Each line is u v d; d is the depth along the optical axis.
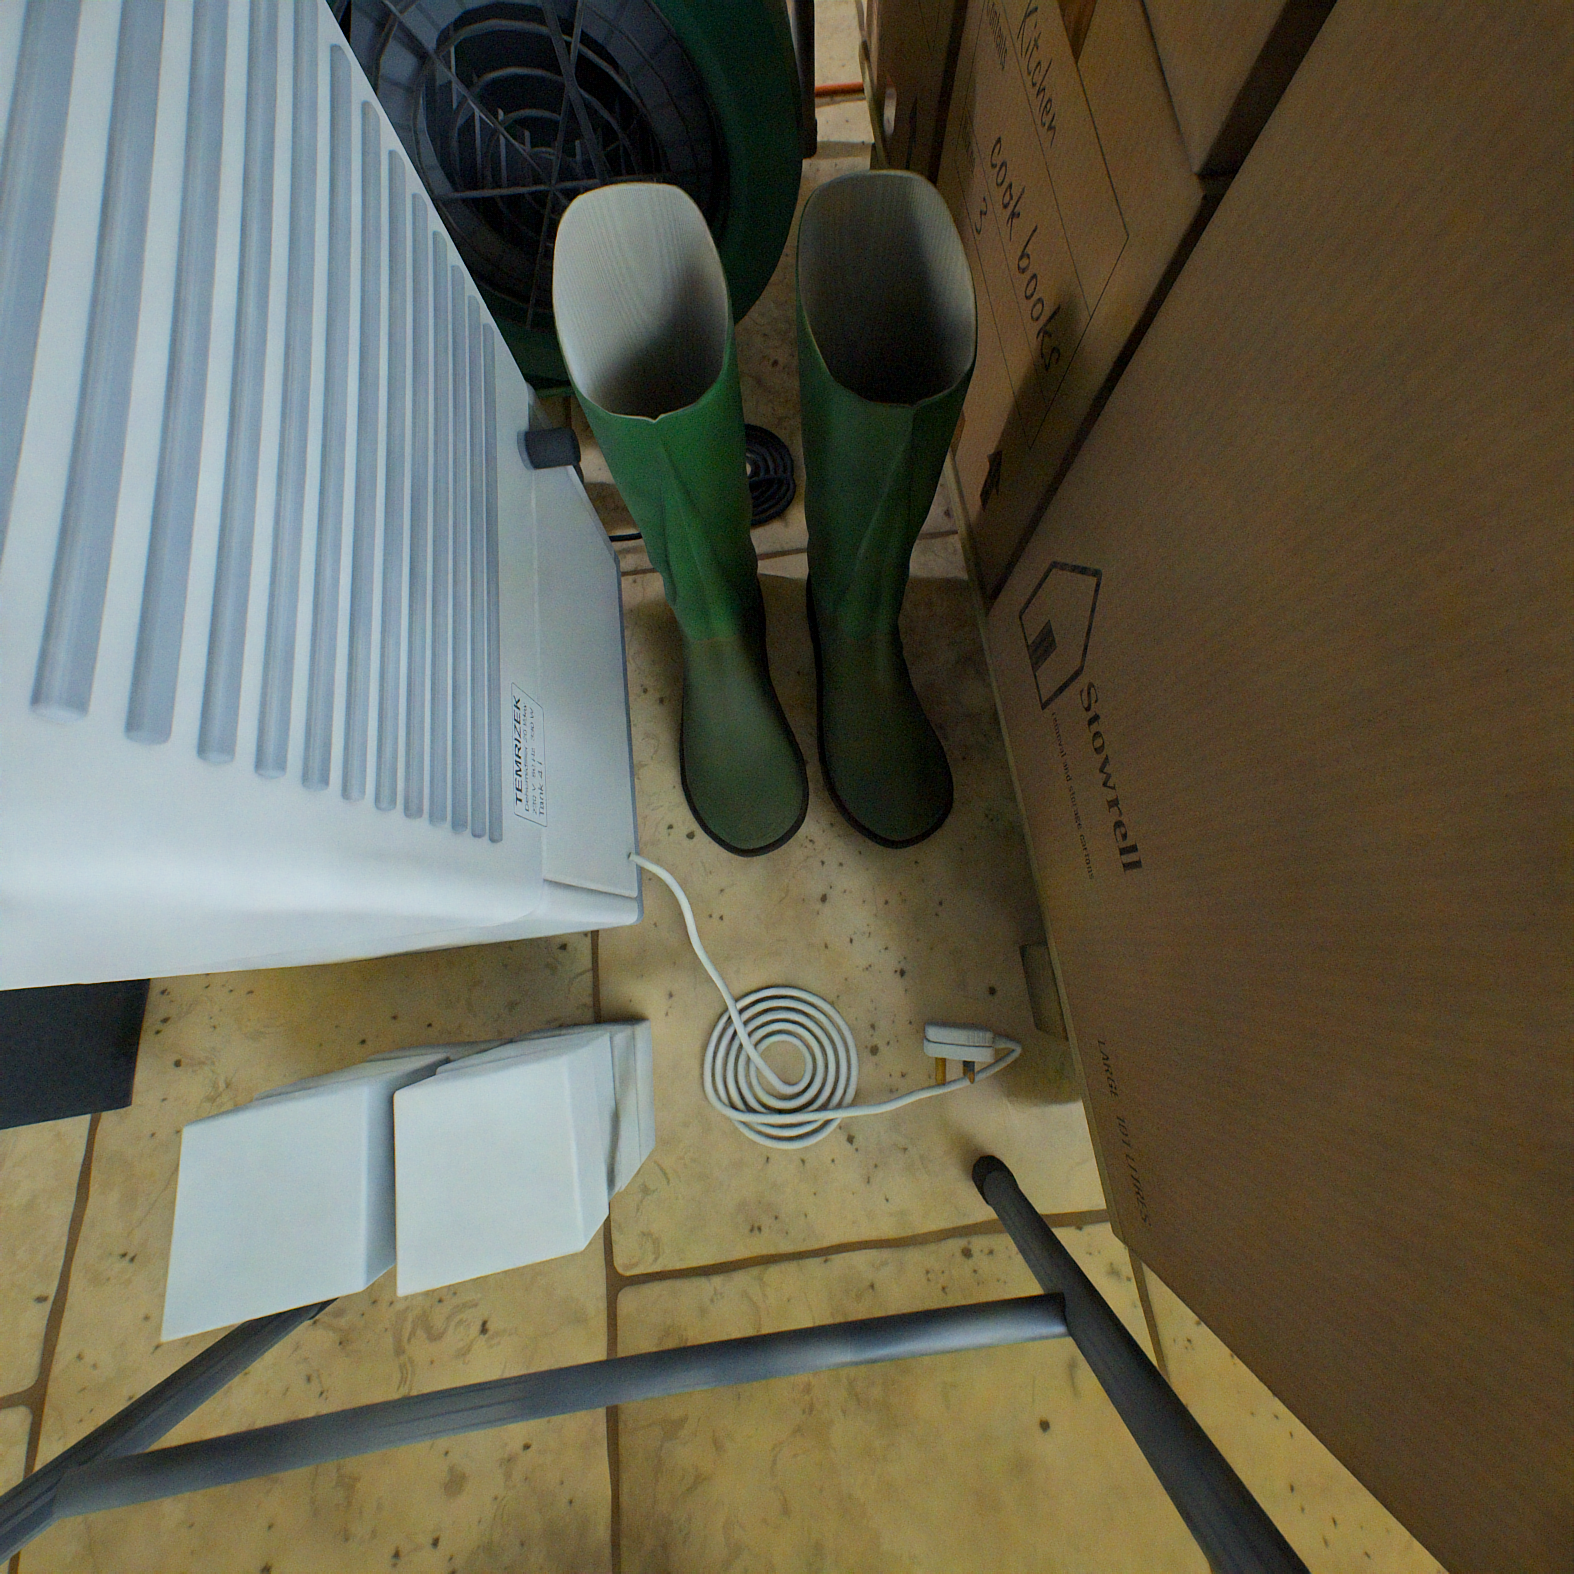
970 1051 0.533
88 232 0.150
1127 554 0.337
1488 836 0.183
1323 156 0.207
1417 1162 0.220
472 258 0.601
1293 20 0.229
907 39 0.608
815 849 0.625
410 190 0.305
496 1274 0.542
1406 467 0.192
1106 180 0.330
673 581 0.494
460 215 0.567
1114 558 0.350
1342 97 0.200
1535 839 0.173
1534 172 0.158
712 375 0.442
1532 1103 0.183
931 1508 0.501
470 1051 0.523
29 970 0.249
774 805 0.586
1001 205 0.451
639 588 0.699
